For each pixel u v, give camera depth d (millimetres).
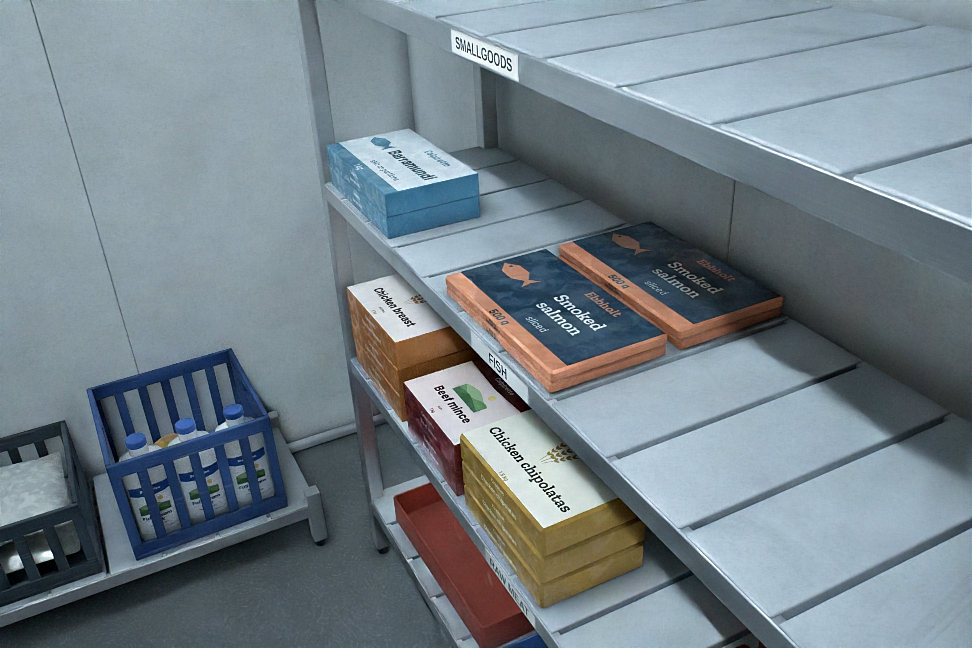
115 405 2300
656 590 1328
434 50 2091
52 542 1932
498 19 1020
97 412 2099
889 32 878
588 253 1321
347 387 2601
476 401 1566
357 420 2019
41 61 1890
